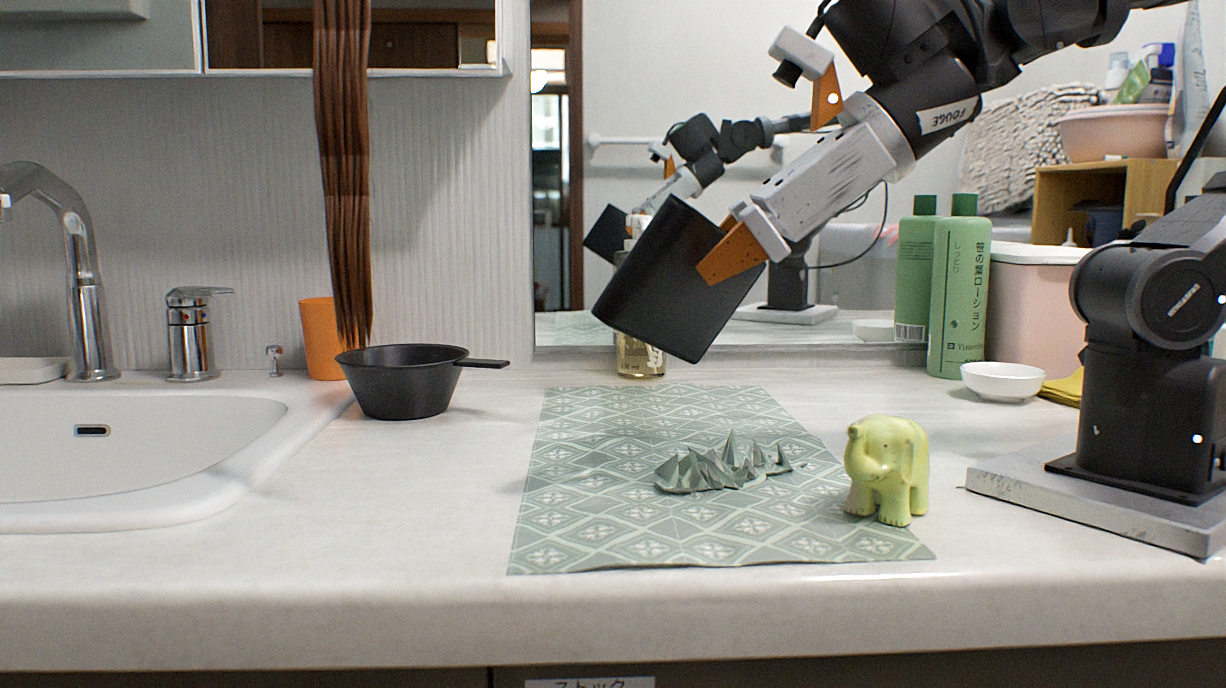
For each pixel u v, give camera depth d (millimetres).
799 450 658
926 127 496
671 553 457
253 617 421
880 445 490
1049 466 554
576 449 656
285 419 726
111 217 941
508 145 954
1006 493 543
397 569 444
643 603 432
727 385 910
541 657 434
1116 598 447
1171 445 503
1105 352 528
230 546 472
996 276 933
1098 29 486
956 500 550
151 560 451
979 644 447
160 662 422
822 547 470
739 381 931
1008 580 443
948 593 441
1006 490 543
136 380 886
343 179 483
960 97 491
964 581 442
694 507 534
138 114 925
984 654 484
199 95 926
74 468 832
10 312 951
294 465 623
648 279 495
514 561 453
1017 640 448
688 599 433
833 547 471
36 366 921
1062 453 596
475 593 428
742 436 696
